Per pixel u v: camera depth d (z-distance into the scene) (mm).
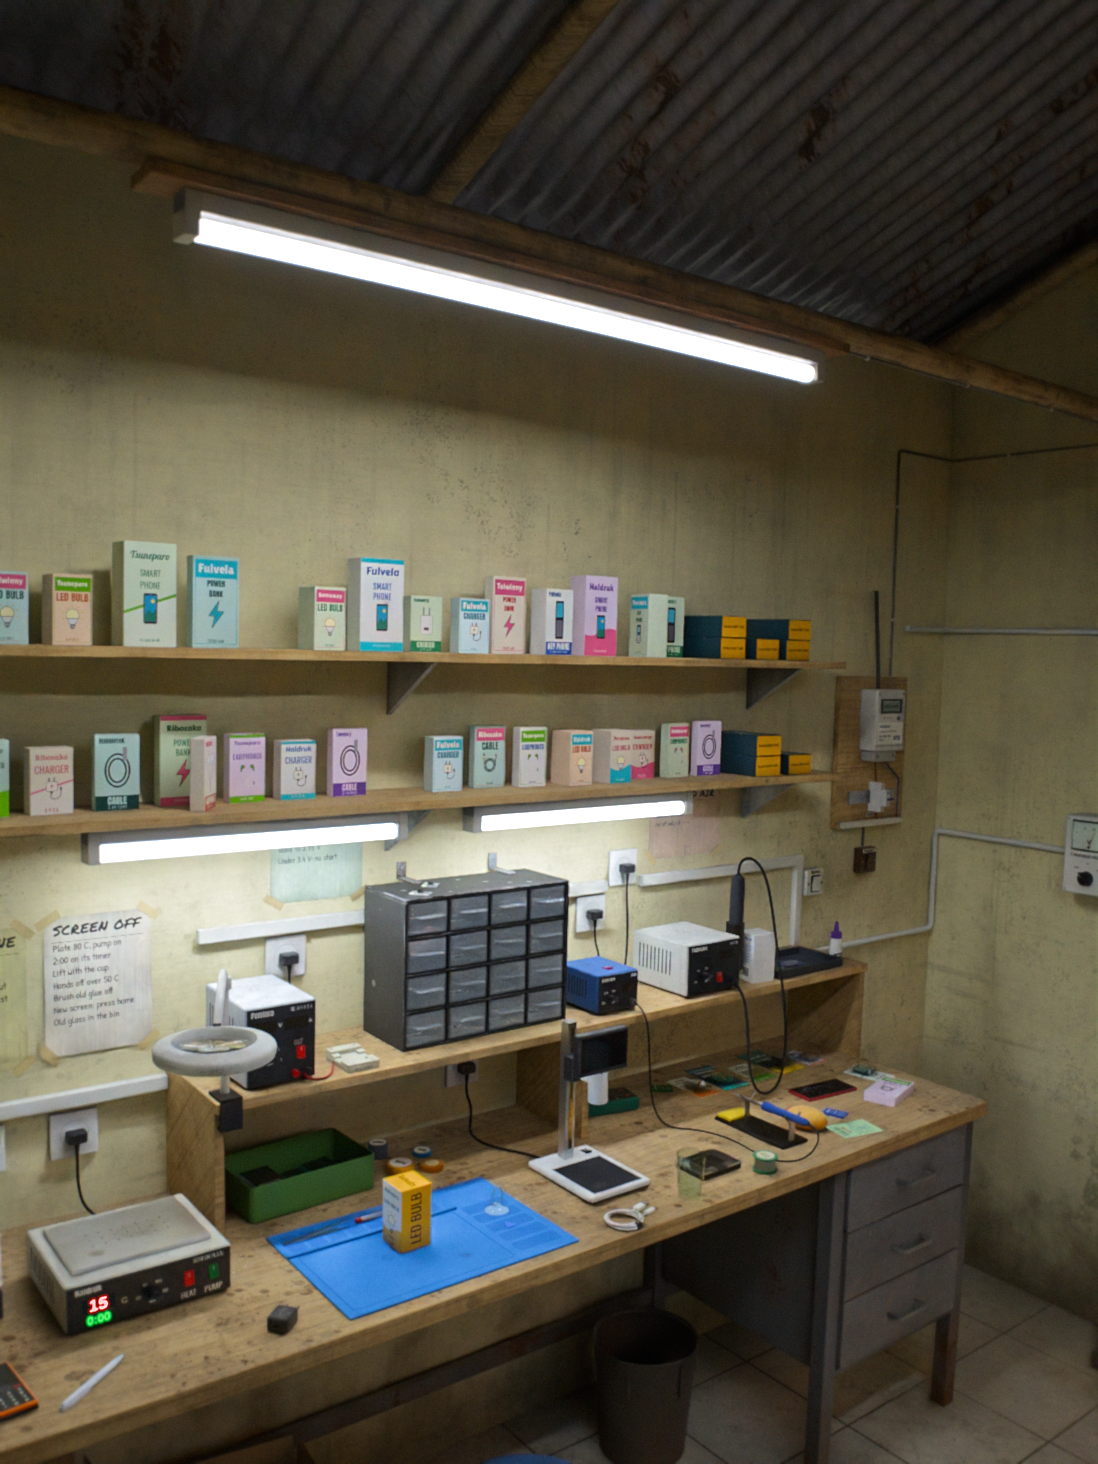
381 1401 2523
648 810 2683
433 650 2392
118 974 2156
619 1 2017
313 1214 2166
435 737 2419
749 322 2045
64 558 2048
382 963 2370
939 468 3525
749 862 3123
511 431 2592
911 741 3536
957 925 3583
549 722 2713
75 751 2084
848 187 2803
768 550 3105
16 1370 1655
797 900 3246
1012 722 3424
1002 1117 3471
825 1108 2732
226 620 2118
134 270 2081
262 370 2240
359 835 2244
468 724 2581
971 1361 3062
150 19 1971
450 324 2479
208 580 2092
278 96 2214
